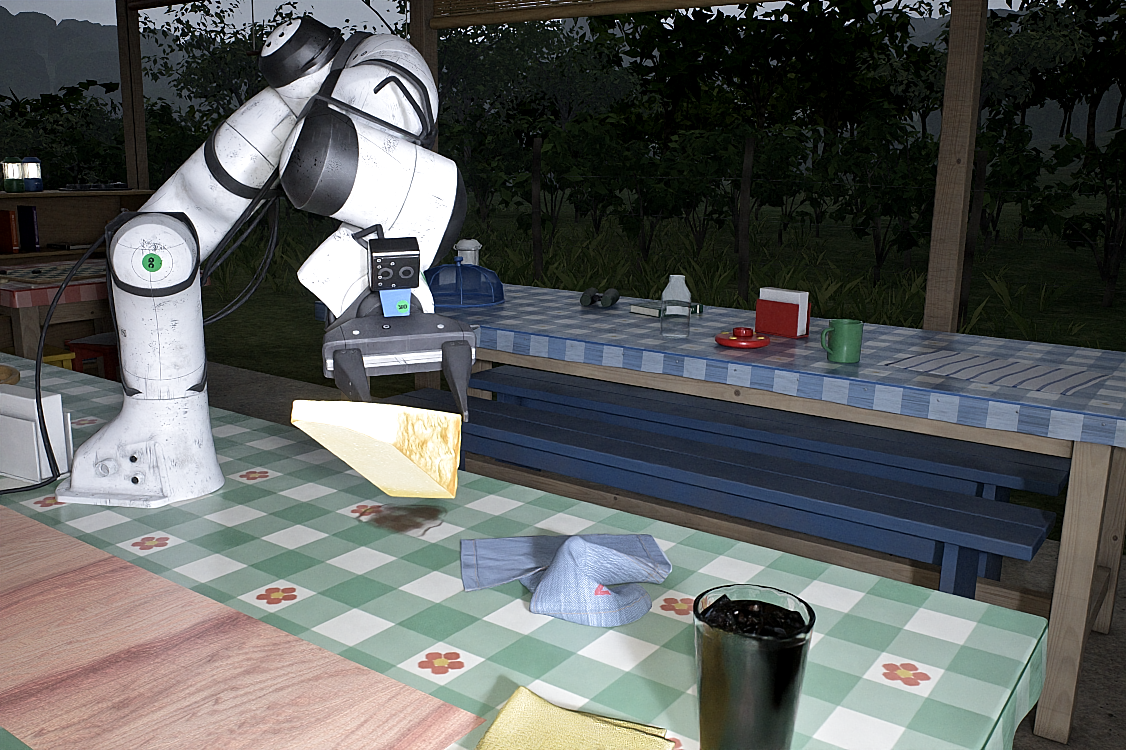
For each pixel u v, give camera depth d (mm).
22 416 1403
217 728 814
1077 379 2229
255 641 963
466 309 3115
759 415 3111
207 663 919
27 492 1373
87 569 1121
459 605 1051
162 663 917
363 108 1078
